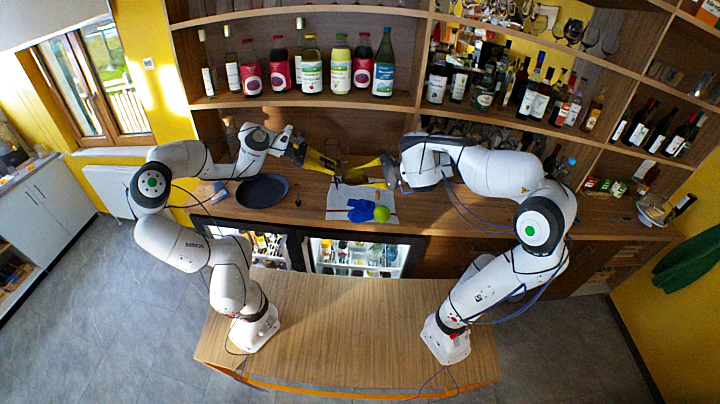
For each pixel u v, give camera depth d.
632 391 0.982
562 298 1.500
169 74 1.117
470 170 0.541
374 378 0.739
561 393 1.083
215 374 1.206
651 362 1.010
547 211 0.362
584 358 1.225
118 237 1.912
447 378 0.729
